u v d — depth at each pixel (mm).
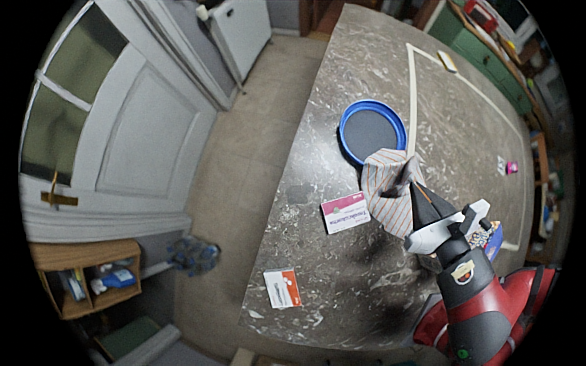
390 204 378
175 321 932
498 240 168
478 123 421
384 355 828
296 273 367
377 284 352
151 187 754
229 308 983
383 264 362
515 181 368
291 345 910
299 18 1148
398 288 346
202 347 880
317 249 376
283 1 997
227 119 1235
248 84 1286
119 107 426
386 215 376
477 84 457
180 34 508
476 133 414
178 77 716
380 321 328
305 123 429
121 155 509
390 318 328
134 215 621
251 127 1215
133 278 439
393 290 346
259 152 1181
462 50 533
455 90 446
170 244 886
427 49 484
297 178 406
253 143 1193
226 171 1165
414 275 349
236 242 1078
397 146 403
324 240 379
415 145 412
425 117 426
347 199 372
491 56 398
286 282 343
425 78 453
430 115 427
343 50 473
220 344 901
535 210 665
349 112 421
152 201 770
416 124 422
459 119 424
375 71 456
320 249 376
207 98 1031
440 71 462
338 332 329
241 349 879
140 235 601
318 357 872
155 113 660
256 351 894
